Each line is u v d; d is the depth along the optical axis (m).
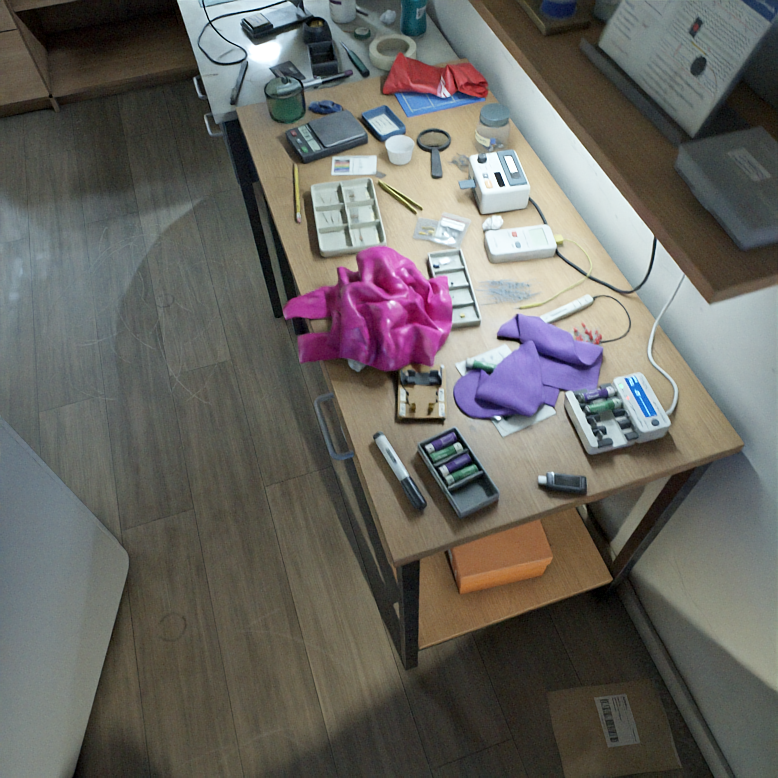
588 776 1.443
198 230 2.409
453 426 1.050
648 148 0.783
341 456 1.107
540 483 0.984
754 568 1.120
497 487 0.991
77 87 2.779
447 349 1.133
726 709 1.338
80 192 2.539
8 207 2.504
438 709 1.528
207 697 1.555
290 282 1.944
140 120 2.777
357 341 1.077
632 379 1.048
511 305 1.182
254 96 1.580
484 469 0.986
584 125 0.810
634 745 1.471
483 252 1.255
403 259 1.180
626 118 0.815
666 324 1.165
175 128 2.741
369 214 1.314
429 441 1.020
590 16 0.944
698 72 0.769
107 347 2.128
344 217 1.311
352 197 1.342
